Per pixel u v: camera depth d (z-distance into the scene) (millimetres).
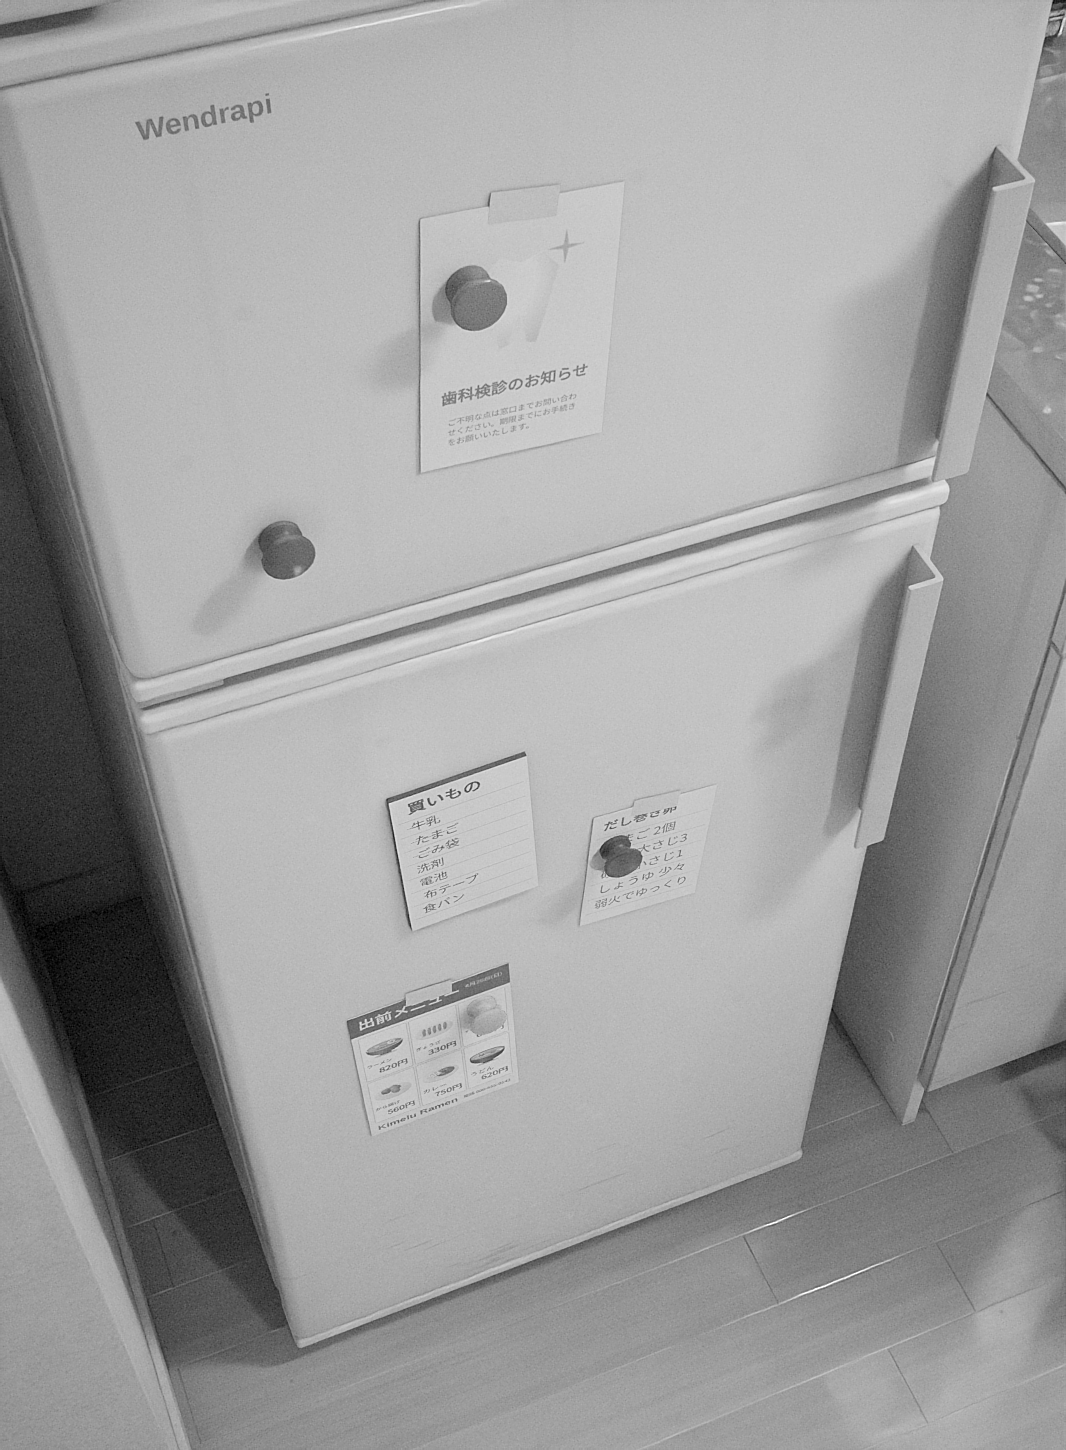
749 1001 1551
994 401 1324
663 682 1193
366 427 946
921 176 966
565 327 947
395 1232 1611
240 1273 1801
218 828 1130
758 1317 1781
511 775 1196
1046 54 1541
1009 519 1353
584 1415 1722
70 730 1848
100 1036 1956
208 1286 1792
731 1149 1751
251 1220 1834
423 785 1176
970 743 1514
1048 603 1338
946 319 1050
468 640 1095
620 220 911
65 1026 1963
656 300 958
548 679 1147
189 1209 1840
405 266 884
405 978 1328
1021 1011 1768
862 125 927
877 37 892
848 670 1261
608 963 1420
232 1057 1321
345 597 1029
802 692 1259
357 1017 1339
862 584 1198
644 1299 1790
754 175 924
